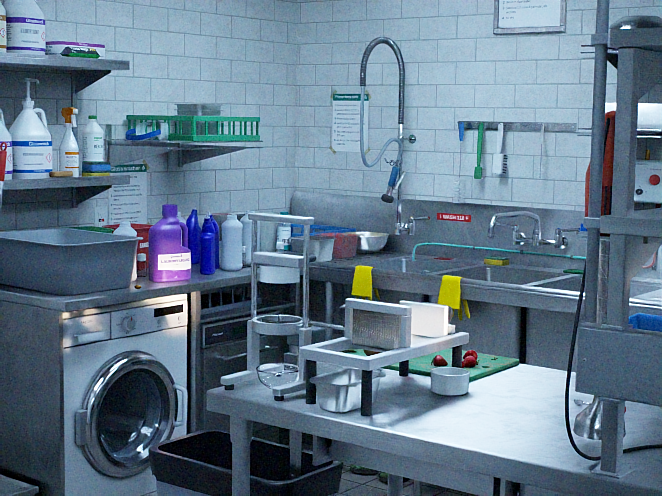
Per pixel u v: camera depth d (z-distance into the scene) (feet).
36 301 12.709
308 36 18.495
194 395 14.330
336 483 9.779
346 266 15.397
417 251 17.301
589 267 6.626
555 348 13.922
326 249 16.179
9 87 14.320
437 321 8.713
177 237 13.995
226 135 15.504
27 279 13.165
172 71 16.515
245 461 8.548
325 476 9.626
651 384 6.421
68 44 14.328
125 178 14.827
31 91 14.589
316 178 18.615
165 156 16.539
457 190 16.990
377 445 7.557
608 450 6.625
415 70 17.284
